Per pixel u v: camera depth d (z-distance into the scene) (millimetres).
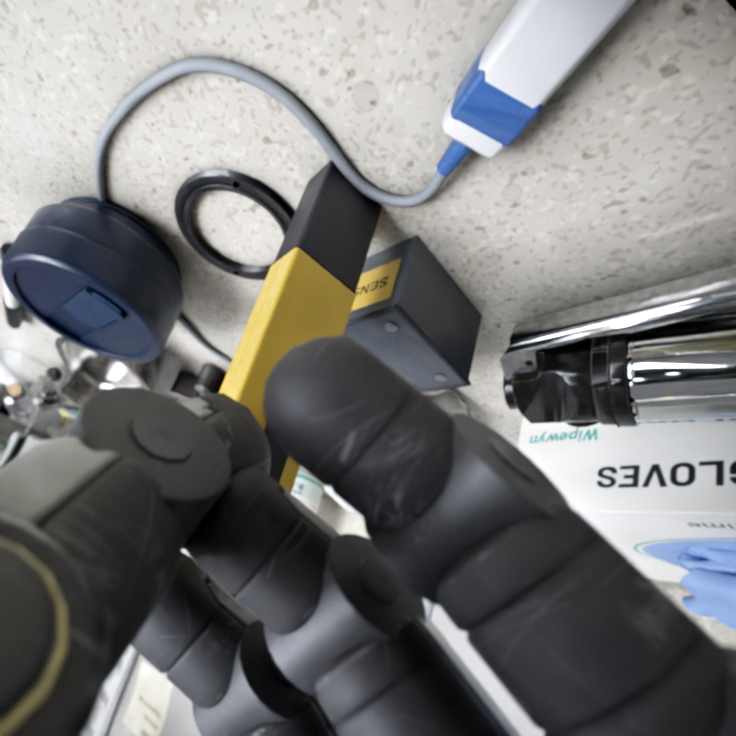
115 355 304
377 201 190
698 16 113
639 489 233
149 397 81
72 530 51
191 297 310
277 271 172
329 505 638
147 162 218
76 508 54
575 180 161
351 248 183
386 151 174
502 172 167
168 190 229
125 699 895
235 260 261
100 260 229
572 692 52
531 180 166
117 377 496
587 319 189
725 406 169
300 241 170
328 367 66
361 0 136
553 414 216
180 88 179
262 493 83
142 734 788
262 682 90
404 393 66
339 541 84
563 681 53
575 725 53
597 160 153
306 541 80
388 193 188
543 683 54
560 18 114
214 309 314
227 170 206
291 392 67
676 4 113
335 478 69
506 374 222
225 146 196
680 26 117
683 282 171
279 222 218
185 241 260
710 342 166
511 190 172
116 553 54
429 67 145
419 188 184
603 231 174
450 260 211
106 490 59
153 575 60
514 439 337
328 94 163
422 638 74
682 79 127
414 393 68
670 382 174
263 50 157
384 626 73
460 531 62
